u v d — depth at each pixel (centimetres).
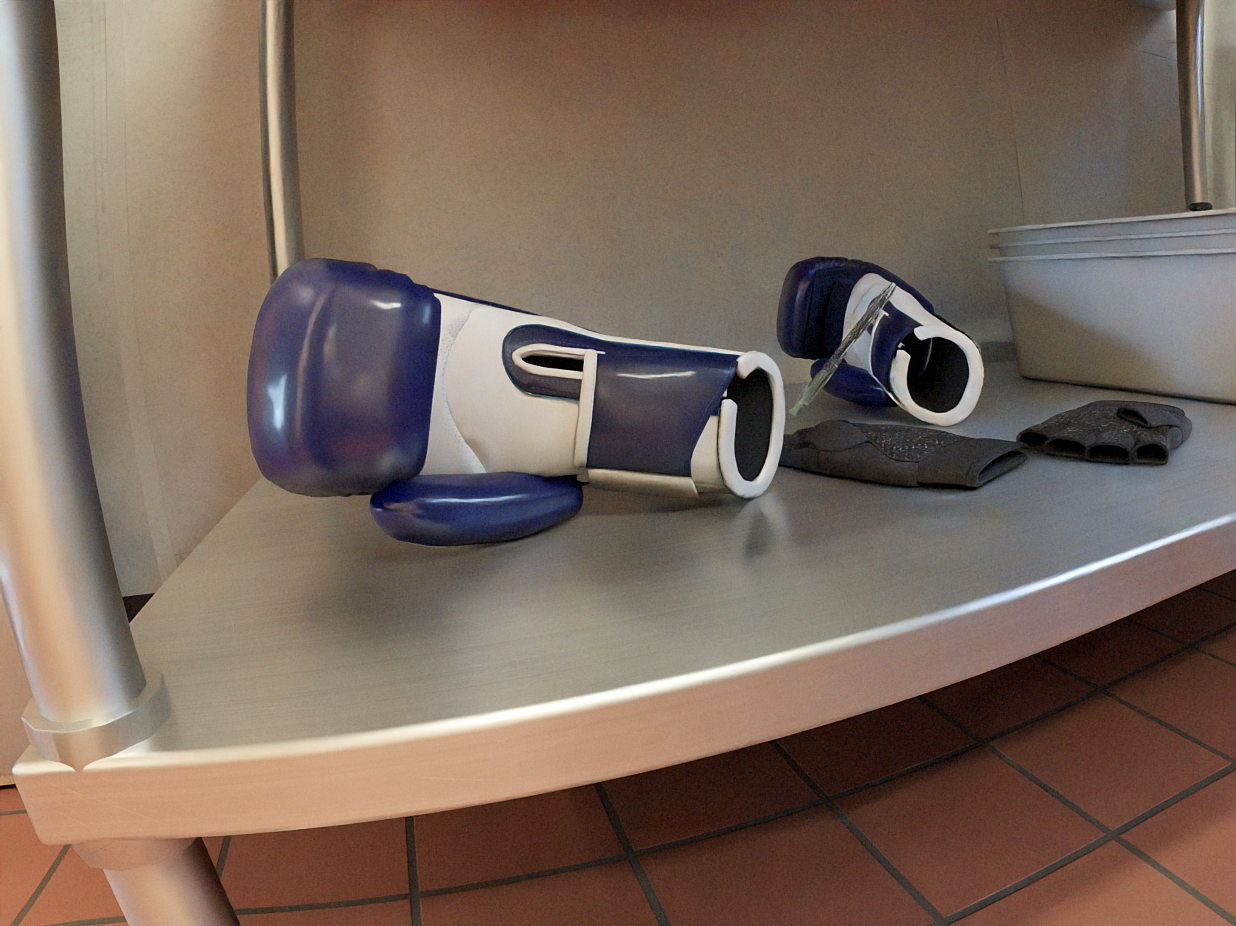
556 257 84.2
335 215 77.4
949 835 44.4
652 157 84.8
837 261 69.8
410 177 78.6
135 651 19.5
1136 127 103.0
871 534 31.3
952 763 52.5
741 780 55.0
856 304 66.6
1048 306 69.9
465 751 19.6
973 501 34.3
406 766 19.2
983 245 98.0
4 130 14.6
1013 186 97.9
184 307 74.8
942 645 23.0
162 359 75.1
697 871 45.3
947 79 92.4
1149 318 57.8
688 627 24.2
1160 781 43.8
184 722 19.5
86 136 67.9
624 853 47.9
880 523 32.7
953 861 41.8
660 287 87.7
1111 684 58.1
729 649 22.3
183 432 77.1
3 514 16.0
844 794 51.3
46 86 15.5
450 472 35.1
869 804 49.6
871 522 33.0
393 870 47.0
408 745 19.1
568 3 79.0
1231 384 50.9
